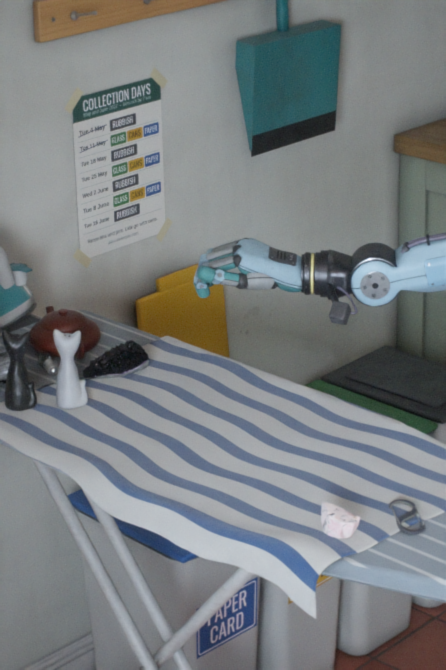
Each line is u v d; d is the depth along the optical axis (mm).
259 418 2264
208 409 2296
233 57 3076
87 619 3182
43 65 2749
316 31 3111
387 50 3404
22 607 3043
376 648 3290
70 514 2472
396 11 3393
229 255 2291
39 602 3073
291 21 3167
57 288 2904
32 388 2298
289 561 1923
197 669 2869
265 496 2057
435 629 3348
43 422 2270
